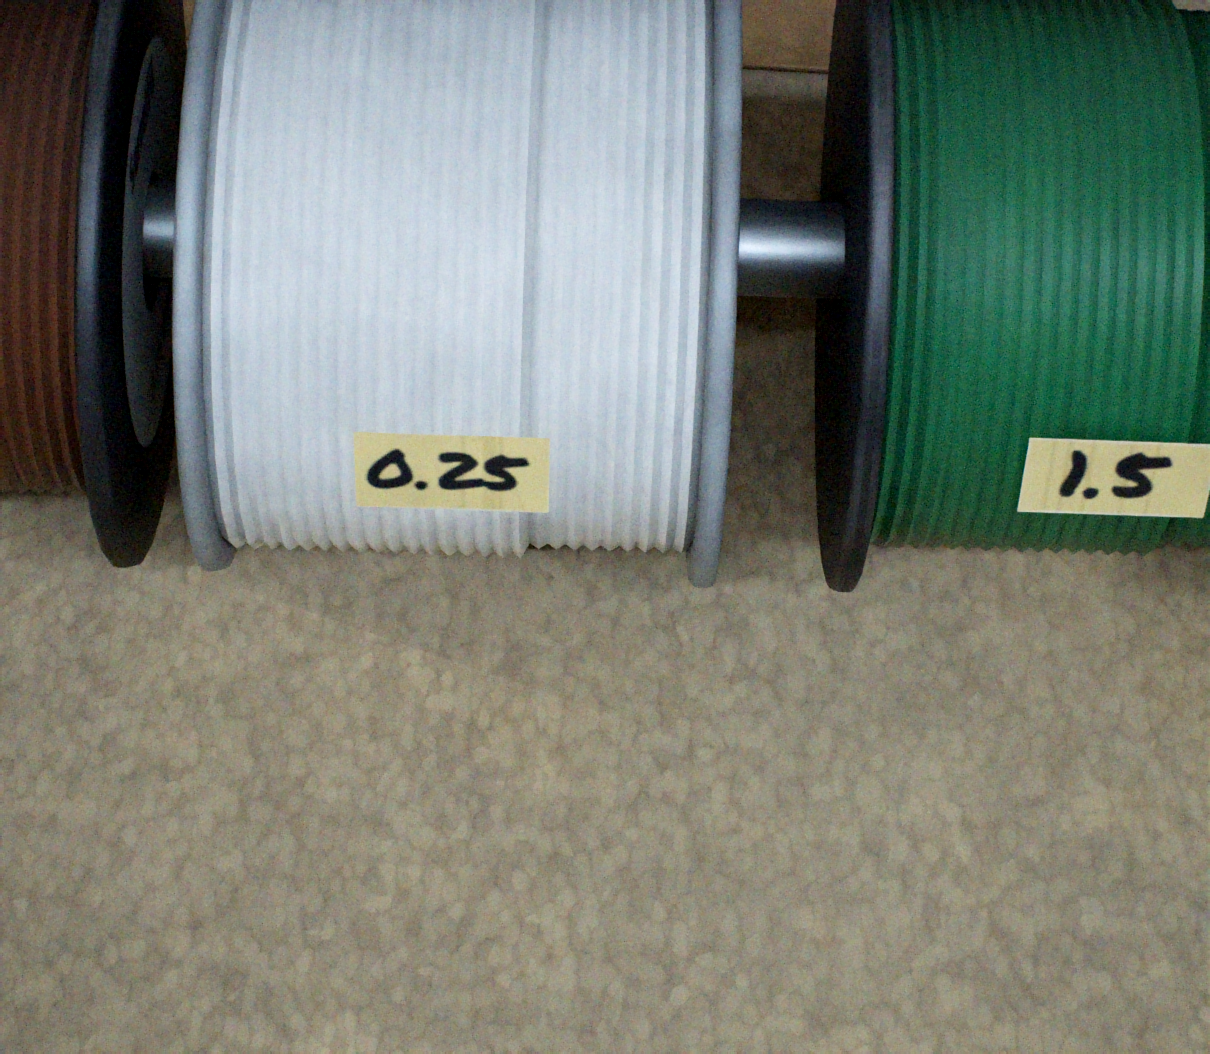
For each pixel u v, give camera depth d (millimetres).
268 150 354
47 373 364
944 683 429
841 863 407
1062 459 364
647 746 420
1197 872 407
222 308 355
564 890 403
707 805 413
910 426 363
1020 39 368
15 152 360
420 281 354
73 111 361
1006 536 381
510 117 355
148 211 382
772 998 392
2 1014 387
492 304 355
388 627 433
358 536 379
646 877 405
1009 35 368
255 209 353
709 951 397
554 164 355
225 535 380
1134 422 362
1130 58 366
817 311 425
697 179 355
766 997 392
